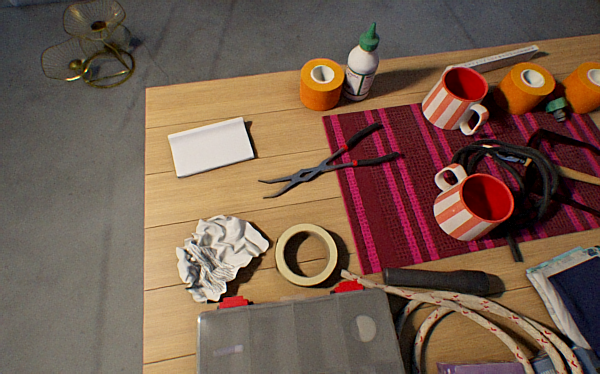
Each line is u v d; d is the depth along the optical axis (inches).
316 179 24.09
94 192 56.00
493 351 19.54
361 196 23.49
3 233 52.57
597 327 19.65
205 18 74.90
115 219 54.06
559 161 25.19
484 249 22.11
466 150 24.70
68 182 56.65
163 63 68.78
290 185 23.47
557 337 18.13
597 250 22.28
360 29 74.74
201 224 21.78
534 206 22.66
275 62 69.76
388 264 21.47
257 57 70.23
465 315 19.64
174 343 19.26
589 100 25.81
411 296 20.04
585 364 17.62
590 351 19.06
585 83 25.37
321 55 70.98
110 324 47.35
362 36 22.68
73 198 55.43
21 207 54.50
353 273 21.27
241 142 24.76
